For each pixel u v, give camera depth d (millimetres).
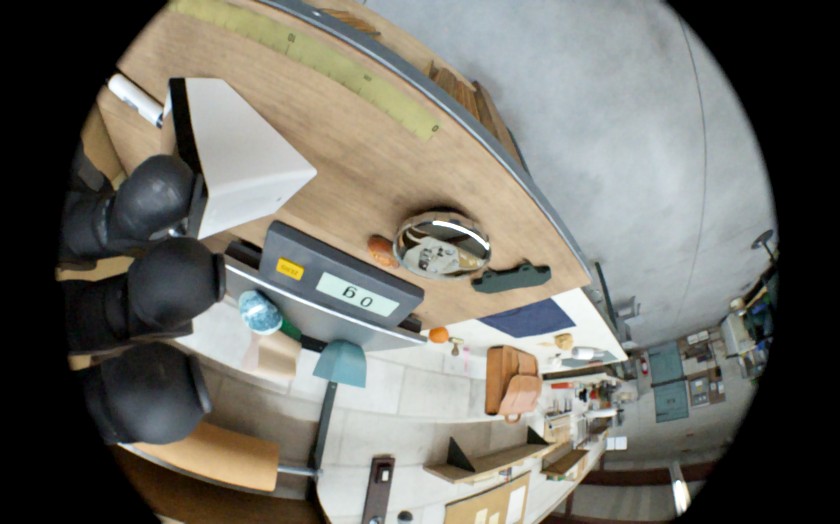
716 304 1584
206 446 268
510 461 804
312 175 144
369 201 168
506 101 717
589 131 712
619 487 1762
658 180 751
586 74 520
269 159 111
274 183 119
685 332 2679
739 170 397
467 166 130
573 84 573
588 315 476
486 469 708
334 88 94
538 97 666
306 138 123
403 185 150
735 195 512
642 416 3076
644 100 490
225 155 86
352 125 114
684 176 652
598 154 785
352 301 262
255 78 84
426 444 791
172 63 57
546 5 360
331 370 366
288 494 415
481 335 702
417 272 181
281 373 341
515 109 736
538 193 156
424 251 153
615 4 250
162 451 186
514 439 1125
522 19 430
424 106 101
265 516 265
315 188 161
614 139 694
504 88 673
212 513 179
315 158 136
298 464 490
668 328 2519
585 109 639
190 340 444
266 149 109
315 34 68
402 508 587
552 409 1554
